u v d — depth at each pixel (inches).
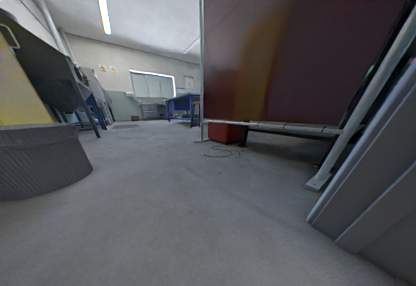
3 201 16.12
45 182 17.12
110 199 16.16
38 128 15.41
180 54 178.51
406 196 6.83
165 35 134.12
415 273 7.52
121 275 8.56
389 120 6.89
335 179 9.72
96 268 8.97
